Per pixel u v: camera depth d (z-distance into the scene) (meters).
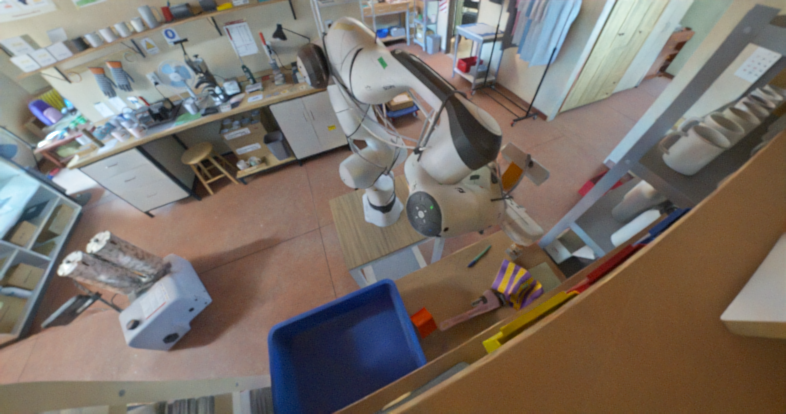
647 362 0.099
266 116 2.553
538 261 0.891
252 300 1.666
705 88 0.359
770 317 0.086
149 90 1.871
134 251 1.372
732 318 0.099
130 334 1.196
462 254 0.923
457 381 0.100
